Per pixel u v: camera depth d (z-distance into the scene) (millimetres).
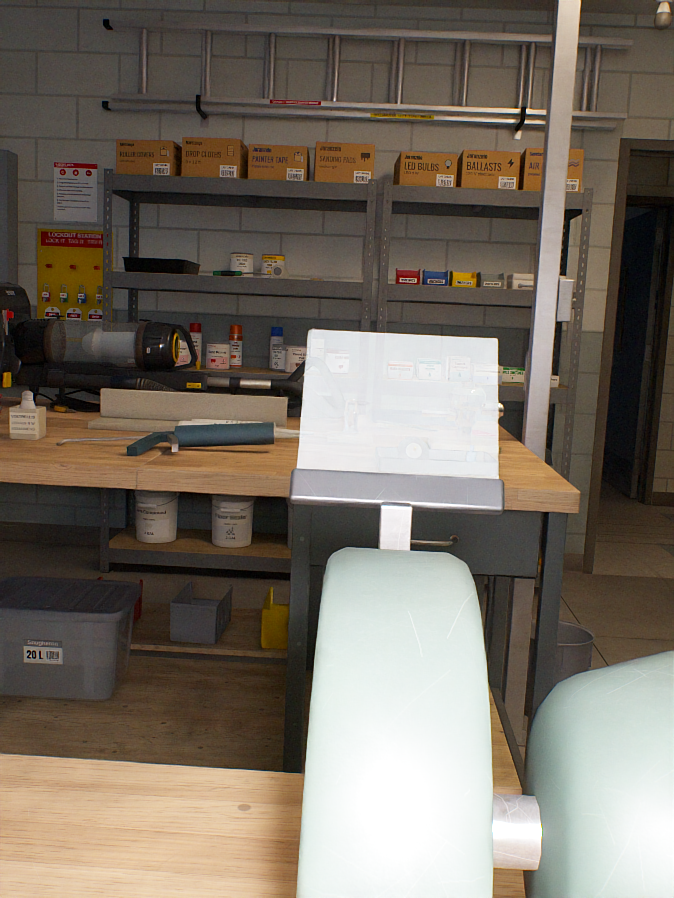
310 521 1875
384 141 4287
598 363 4393
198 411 2469
